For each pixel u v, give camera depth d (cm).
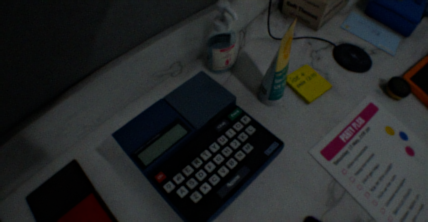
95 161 39.0
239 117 40.1
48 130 34.5
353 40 57.5
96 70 37.3
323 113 44.9
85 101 36.9
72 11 28.3
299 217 34.6
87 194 34.8
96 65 36.7
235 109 40.6
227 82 48.7
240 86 48.2
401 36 60.0
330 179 37.8
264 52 53.8
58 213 33.7
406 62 54.0
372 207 34.9
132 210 34.9
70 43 30.9
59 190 35.7
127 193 36.3
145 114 38.4
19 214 33.3
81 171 37.6
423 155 39.7
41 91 31.8
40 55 28.5
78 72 34.9
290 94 47.3
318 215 34.6
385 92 48.2
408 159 39.3
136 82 43.2
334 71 51.1
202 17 44.9
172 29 42.5
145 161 34.0
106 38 35.0
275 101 44.3
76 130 39.1
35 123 31.9
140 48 39.7
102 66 37.7
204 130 39.1
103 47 35.6
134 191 36.5
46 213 33.5
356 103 46.4
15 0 22.0
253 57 52.8
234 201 35.9
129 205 35.3
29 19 24.6
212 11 45.8
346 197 36.1
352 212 34.7
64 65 32.3
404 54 55.7
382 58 54.2
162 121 37.7
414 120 44.3
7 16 22.4
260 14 59.3
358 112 45.0
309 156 40.0
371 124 43.5
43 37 27.4
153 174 34.6
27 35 25.6
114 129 42.5
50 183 36.3
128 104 45.3
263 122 43.7
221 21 40.8
